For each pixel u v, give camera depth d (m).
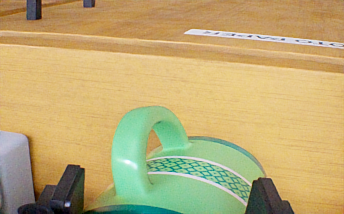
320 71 0.261
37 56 0.301
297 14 0.499
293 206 0.298
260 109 0.278
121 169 0.208
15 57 0.306
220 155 0.263
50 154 0.330
